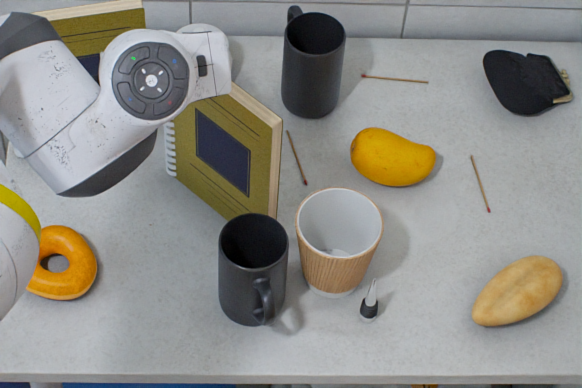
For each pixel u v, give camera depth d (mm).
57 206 1553
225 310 1452
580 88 1716
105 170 1106
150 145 1126
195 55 1215
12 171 1582
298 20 1598
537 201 1595
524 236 1561
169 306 1474
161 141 1623
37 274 1445
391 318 1480
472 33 1765
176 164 1561
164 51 1071
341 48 1565
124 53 1063
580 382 1462
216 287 1494
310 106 1629
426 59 1734
